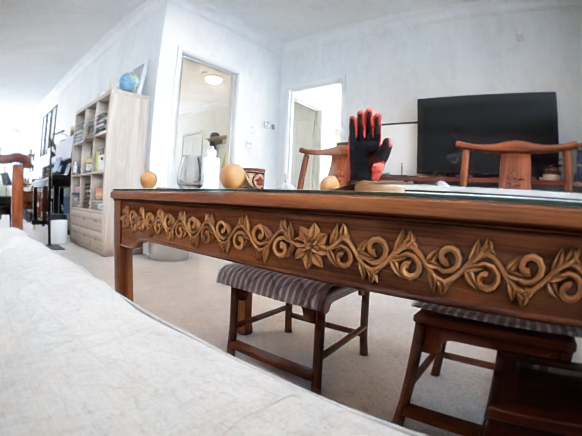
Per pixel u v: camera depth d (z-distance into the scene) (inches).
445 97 103.51
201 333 49.91
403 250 14.91
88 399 5.85
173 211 27.08
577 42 78.75
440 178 99.02
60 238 121.88
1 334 8.02
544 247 10.88
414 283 14.56
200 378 7.42
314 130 204.38
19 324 8.95
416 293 14.49
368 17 123.54
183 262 105.65
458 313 24.83
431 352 26.18
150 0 111.86
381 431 5.78
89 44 147.83
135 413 5.67
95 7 113.68
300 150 52.22
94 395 6.04
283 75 162.85
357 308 66.24
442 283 13.54
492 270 12.14
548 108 81.53
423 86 117.83
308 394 7.41
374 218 15.58
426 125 108.70
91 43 146.97
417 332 26.83
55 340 8.38
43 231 159.49
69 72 182.33
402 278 14.94
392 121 127.19
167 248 104.65
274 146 164.24
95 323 10.20
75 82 183.34
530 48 90.07
